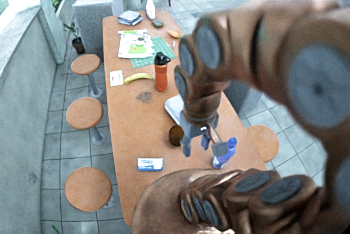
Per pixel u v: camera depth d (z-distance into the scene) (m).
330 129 0.067
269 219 0.124
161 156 0.791
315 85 0.075
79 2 2.065
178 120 0.880
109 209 1.147
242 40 0.142
